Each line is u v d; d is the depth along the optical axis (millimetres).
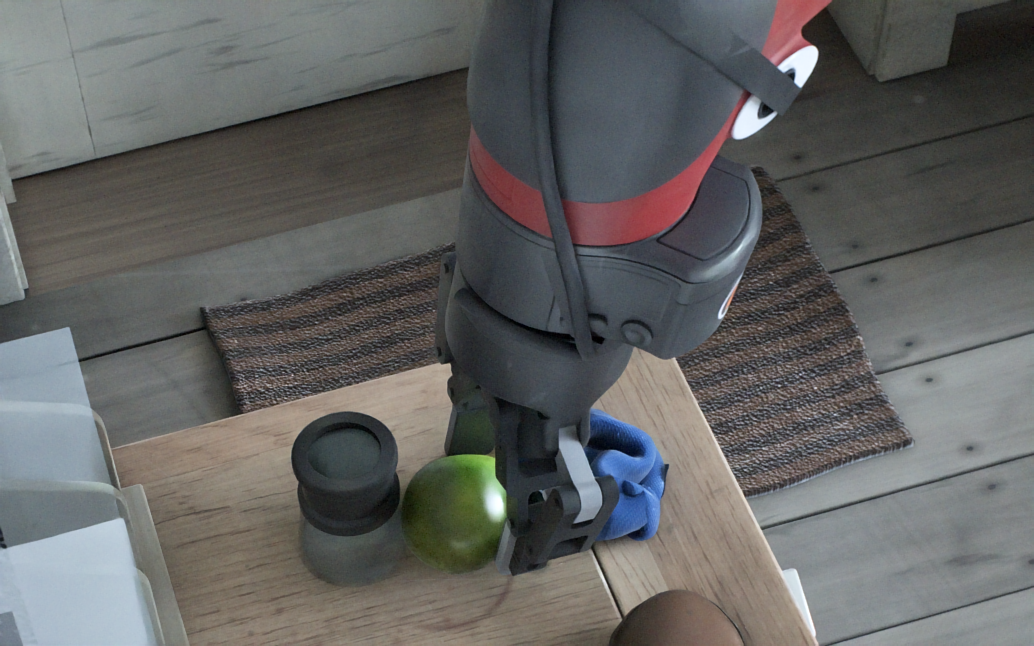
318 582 985
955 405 2163
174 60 2349
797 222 2302
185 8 2299
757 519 2097
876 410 2151
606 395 1038
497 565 954
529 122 720
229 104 2420
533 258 777
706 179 789
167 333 2281
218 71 2378
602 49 687
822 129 2396
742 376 2193
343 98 2465
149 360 2261
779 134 2396
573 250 756
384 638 965
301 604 979
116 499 929
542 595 974
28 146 2385
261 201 2379
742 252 776
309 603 979
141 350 2270
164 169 2417
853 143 2381
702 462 1011
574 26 686
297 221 2361
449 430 974
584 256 769
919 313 2234
